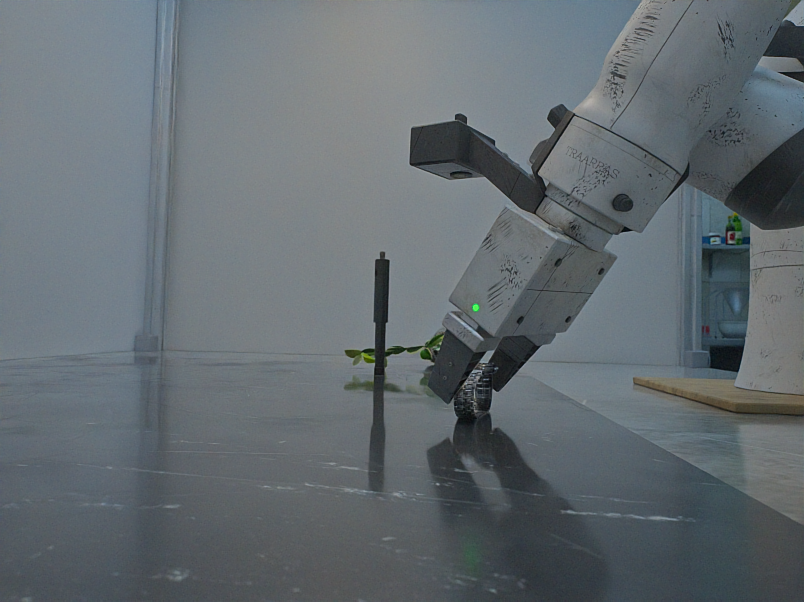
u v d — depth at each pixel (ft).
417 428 1.323
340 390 2.062
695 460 1.078
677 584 0.532
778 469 1.022
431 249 4.586
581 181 1.261
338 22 4.713
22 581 0.503
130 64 4.311
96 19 3.887
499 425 1.395
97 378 2.258
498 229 1.283
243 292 4.676
